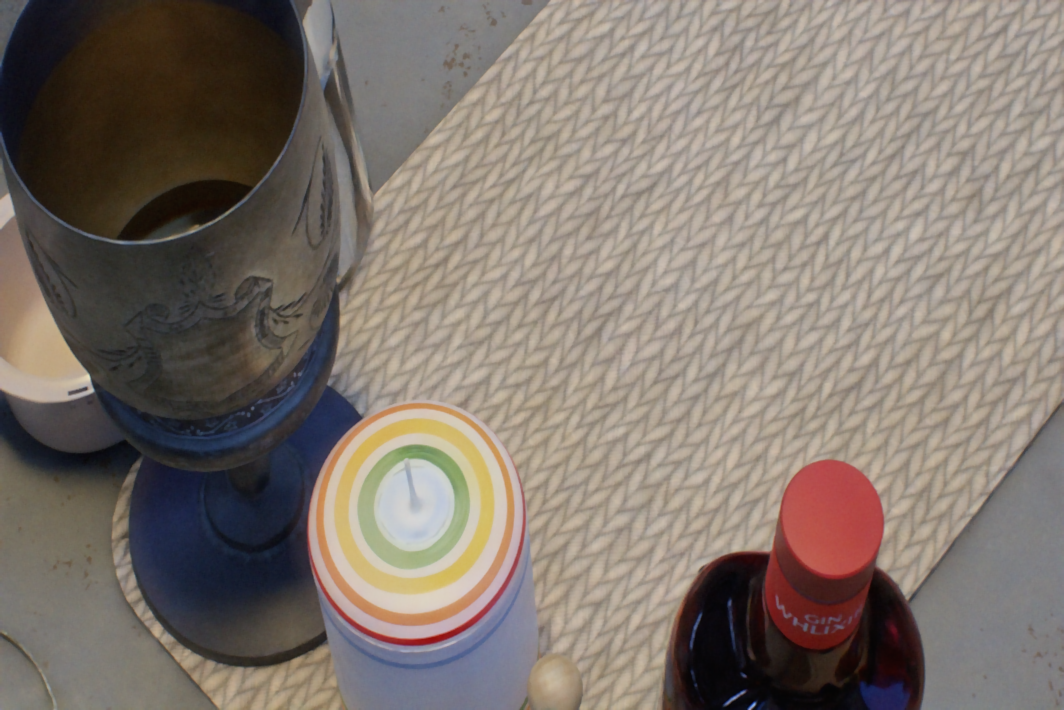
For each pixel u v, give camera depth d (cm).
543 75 75.5
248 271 55.9
